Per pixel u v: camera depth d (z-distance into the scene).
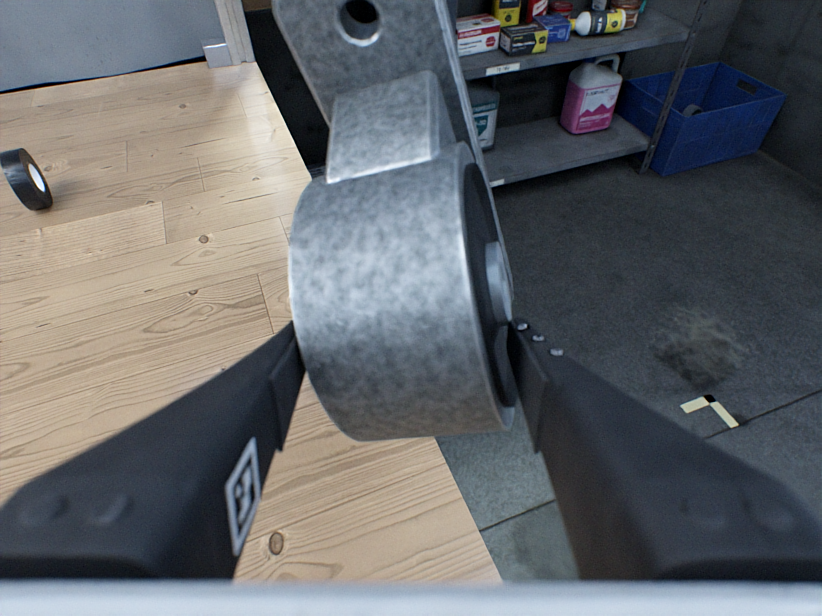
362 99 0.141
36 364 0.433
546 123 2.087
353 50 0.137
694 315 1.533
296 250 0.118
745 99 2.133
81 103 0.780
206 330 0.457
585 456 0.081
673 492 0.066
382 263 0.111
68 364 0.433
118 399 0.408
